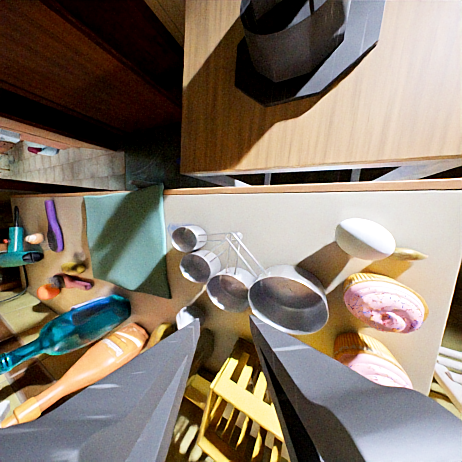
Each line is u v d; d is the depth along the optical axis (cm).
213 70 31.7
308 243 20.4
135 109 124.2
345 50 21.9
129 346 33.1
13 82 101.6
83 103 120.0
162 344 6.3
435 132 19.6
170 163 148.8
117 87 101.2
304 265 20.9
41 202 58.7
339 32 20.5
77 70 89.5
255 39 20.8
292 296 21.8
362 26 21.0
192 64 33.7
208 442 20.8
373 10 20.4
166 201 30.8
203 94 33.2
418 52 19.6
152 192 31.5
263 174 111.9
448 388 33.3
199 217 27.7
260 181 113.3
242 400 17.8
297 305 21.6
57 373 40.6
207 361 27.9
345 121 23.4
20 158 323.9
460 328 61.0
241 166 31.0
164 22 90.7
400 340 17.3
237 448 20.7
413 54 19.8
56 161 253.1
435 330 16.1
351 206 18.1
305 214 20.3
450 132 19.1
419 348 16.7
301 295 21.3
